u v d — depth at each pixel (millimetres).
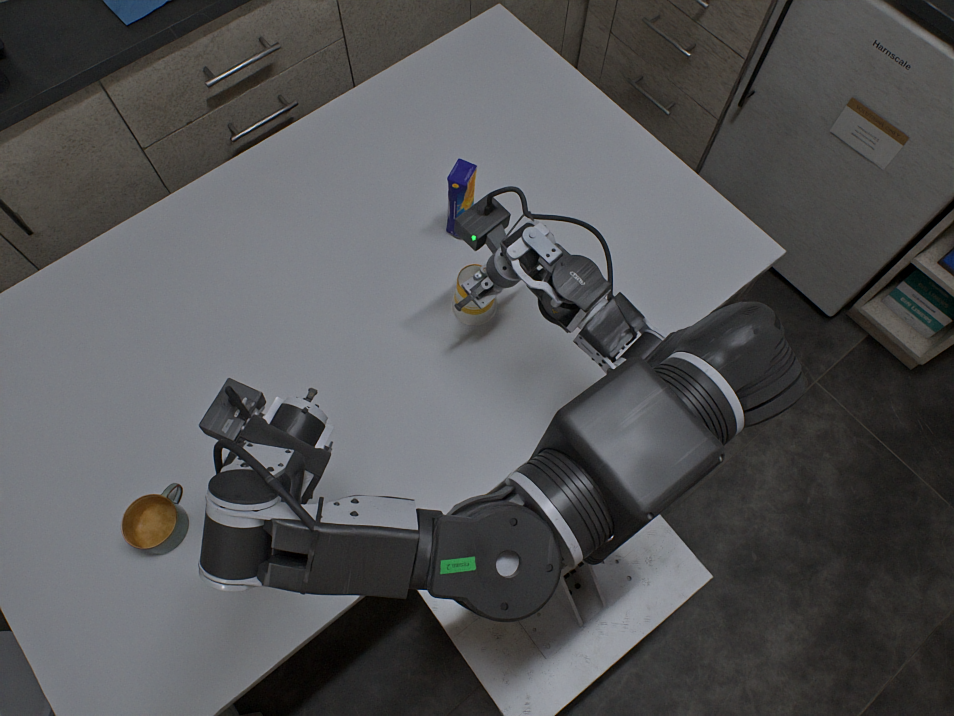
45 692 987
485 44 1486
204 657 1006
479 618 1266
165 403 1160
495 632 1256
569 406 614
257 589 1043
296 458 651
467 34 1498
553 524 596
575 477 612
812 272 1944
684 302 1241
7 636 1358
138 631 1019
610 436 600
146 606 1033
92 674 996
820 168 1715
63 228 1455
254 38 1421
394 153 1370
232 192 1331
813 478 1854
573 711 1631
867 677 1662
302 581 568
